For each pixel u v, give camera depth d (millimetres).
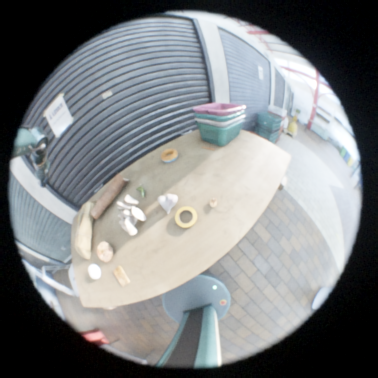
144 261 258
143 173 514
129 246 295
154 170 506
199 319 240
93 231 356
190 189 389
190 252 258
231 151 480
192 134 676
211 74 566
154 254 269
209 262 230
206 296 436
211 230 284
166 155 536
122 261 261
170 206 331
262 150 447
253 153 443
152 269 240
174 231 306
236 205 311
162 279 218
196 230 294
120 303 151
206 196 357
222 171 410
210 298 419
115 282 208
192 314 314
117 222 364
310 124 1819
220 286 465
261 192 313
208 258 237
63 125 248
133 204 337
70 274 232
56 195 426
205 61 428
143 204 393
